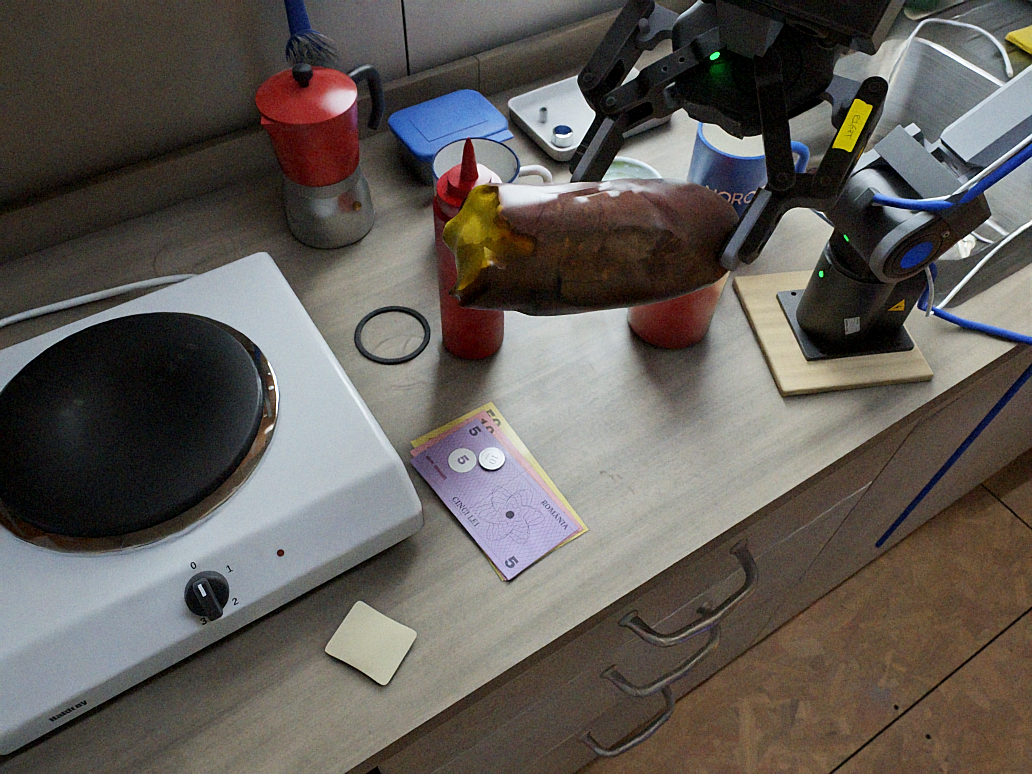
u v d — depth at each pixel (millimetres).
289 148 690
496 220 366
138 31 705
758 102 380
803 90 377
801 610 1374
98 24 684
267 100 677
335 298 740
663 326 687
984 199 577
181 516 521
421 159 798
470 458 635
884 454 818
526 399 675
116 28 694
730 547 725
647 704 1137
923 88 1064
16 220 735
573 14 959
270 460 554
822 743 1345
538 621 559
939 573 1536
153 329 604
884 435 681
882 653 1440
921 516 1383
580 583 577
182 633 506
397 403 669
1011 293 764
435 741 627
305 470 550
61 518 507
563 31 937
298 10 727
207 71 763
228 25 744
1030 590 1519
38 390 567
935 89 1051
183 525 518
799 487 641
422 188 837
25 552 509
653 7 410
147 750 503
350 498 545
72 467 530
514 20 918
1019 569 1545
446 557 587
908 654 1440
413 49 871
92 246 774
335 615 558
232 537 519
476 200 386
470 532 596
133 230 789
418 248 783
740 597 699
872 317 676
